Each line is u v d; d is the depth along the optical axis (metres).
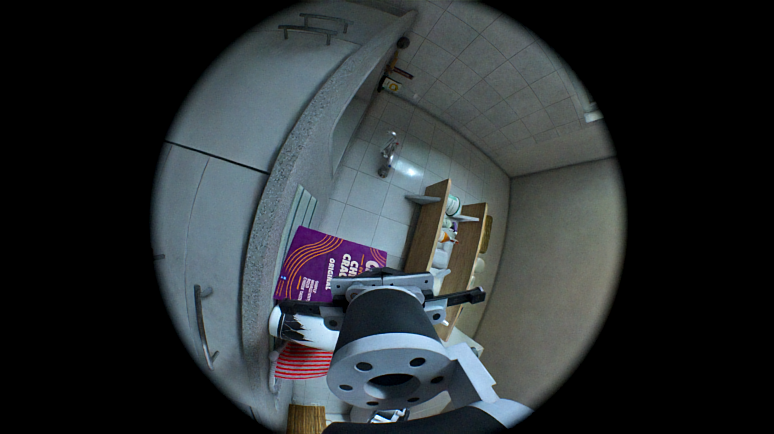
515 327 0.851
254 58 0.144
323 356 0.347
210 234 0.147
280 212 0.190
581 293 0.470
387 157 0.808
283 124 0.189
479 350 0.717
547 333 0.582
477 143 1.129
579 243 0.590
